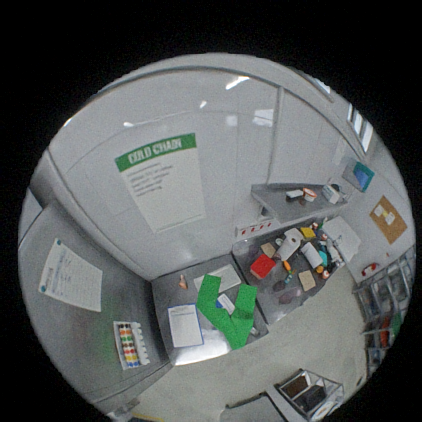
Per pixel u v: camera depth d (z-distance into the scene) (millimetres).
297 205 474
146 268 766
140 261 678
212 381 884
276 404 355
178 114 176
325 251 902
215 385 842
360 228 1119
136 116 125
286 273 851
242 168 428
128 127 144
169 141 246
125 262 621
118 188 293
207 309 728
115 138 149
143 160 262
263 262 827
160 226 531
